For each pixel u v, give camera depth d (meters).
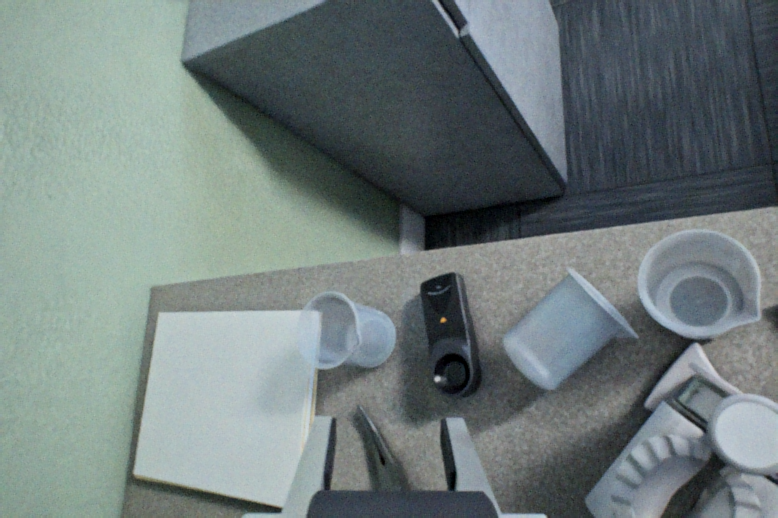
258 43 0.864
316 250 1.195
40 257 0.688
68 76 0.743
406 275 0.599
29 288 0.673
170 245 0.861
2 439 0.632
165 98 0.881
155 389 0.734
